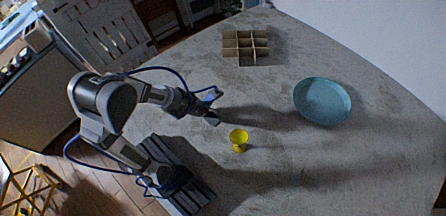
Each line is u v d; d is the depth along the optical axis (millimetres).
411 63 709
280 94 761
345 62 869
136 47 1376
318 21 929
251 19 993
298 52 880
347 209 555
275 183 598
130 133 655
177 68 807
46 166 1282
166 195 520
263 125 695
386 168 625
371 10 679
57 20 1045
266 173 613
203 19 2282
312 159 640
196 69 807
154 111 703
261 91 764
